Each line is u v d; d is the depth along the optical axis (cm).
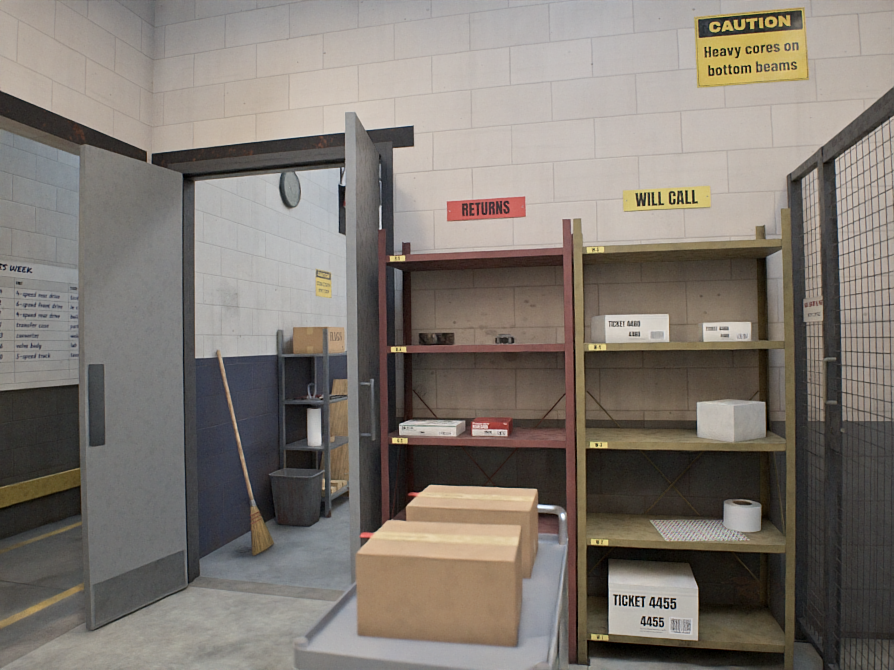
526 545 143.3
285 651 272.6
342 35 329.2
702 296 286.9
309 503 461.3
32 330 456.7
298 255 538.4
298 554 401.8
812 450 275.3
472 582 112.1
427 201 317.5
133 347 315.7
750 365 281.8
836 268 233.1
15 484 436.5
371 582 115.4
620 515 290.4
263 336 478.3
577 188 300.4
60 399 482.8
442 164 315.9
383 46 323.8
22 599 324.5
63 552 402.1
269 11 339.4
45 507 465.3
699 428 261.9
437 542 121.9
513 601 110.7
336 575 364.6
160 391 331.2
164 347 334.3
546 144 304.0
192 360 362.6
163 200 335.0
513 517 144.1
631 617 254.4
